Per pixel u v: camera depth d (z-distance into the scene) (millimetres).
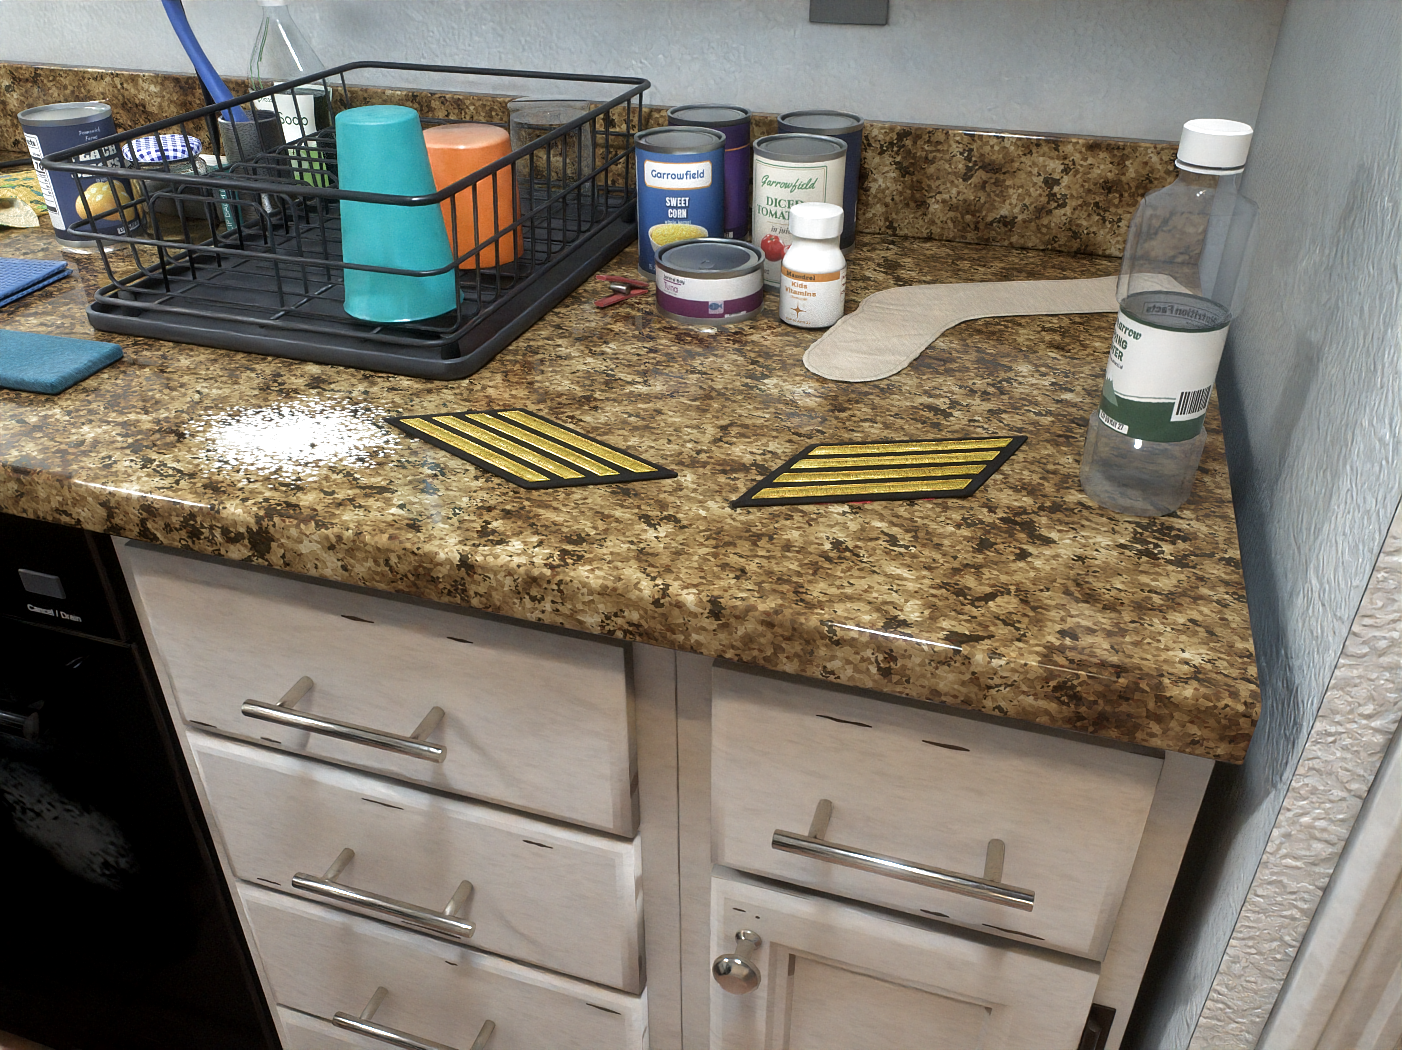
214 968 1009
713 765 660
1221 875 599
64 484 668
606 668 642
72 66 1252
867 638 542
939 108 1005
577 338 847
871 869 601
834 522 624
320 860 835
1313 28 754
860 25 990
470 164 857
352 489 655
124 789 900
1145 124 960
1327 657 479
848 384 778
